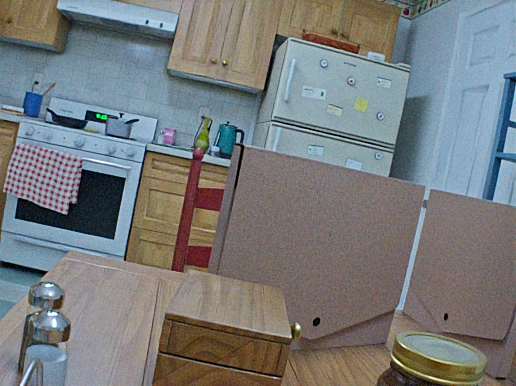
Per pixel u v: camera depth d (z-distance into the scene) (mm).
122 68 3694
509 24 2568
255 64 3519
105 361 529
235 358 412
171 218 3237
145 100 3735
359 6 3579
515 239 739
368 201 722
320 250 684
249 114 3847
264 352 412
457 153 2904
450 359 361
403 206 767
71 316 629
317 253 682
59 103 3592
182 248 1287
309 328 695
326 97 3142
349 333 749
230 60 3486
